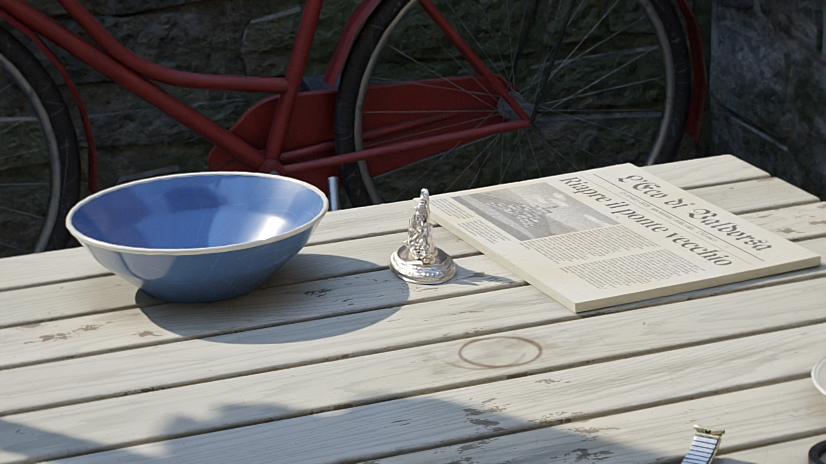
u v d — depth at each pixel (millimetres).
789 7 3559
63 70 3090
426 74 3791
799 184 3629
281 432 1149
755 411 1154
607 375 1216
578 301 1324
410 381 1218
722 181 1609
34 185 3629
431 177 3846
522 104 3357
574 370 1226
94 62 3102
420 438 1134
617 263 1397
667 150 3508
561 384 1205
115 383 1232
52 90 3101
